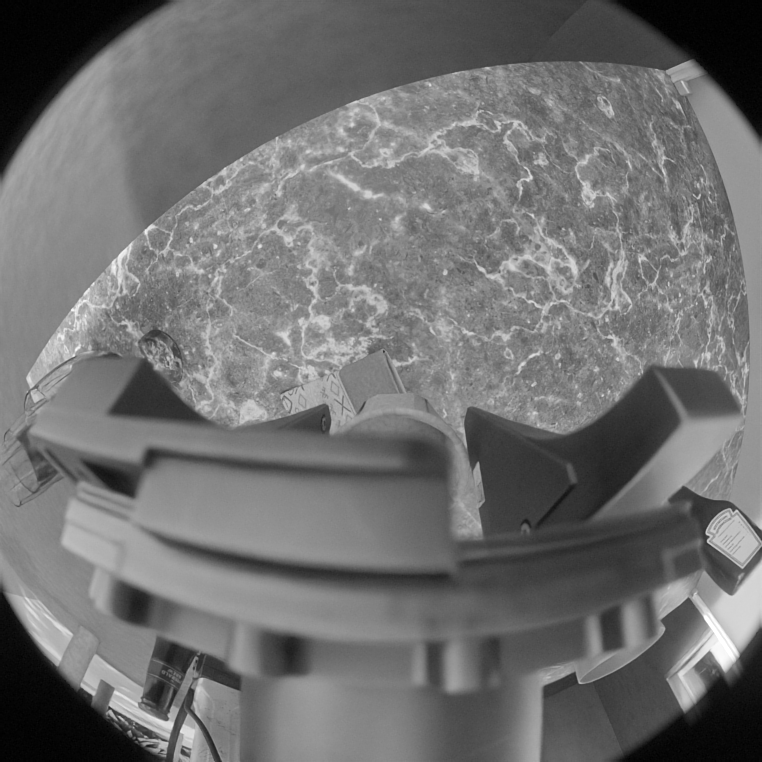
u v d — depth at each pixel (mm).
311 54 764
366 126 207
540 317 263
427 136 212
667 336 276
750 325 275
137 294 233
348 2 662
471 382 277
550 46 433
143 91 701
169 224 218
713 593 430
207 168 889
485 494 116
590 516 51
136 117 748
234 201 219
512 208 234
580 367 280
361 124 206
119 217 894
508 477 93
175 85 728
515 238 242
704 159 205
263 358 261
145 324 243
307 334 257
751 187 167
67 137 676
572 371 280
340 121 204
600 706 2157
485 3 667
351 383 264
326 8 669
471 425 138
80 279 945
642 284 257
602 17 233
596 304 262
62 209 816
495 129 211
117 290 229
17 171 627
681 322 272
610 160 217
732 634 298
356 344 262
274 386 268
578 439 57
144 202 893
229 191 216
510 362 274
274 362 262
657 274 254
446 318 260
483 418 120
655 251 246
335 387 265
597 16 241
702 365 291
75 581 1599
